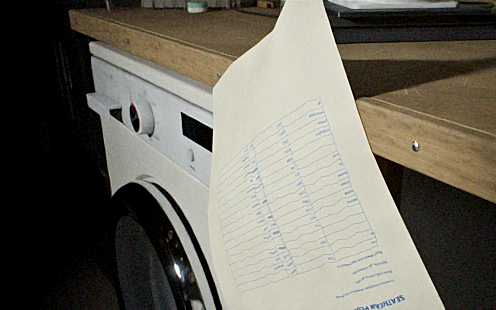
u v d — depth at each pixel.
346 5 0.665
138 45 0.747
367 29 0.644
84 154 2.354
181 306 0.777
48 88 1.567
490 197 0.317
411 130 0.357
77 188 2.096
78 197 2.019
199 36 0.697
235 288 0.519
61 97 1.447
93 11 0.989
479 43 0.649
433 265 0.850
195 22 0.837
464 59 0.551
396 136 0.370
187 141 0.734
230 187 0.505
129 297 1.097
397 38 0.650
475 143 0.317
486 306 0.974
